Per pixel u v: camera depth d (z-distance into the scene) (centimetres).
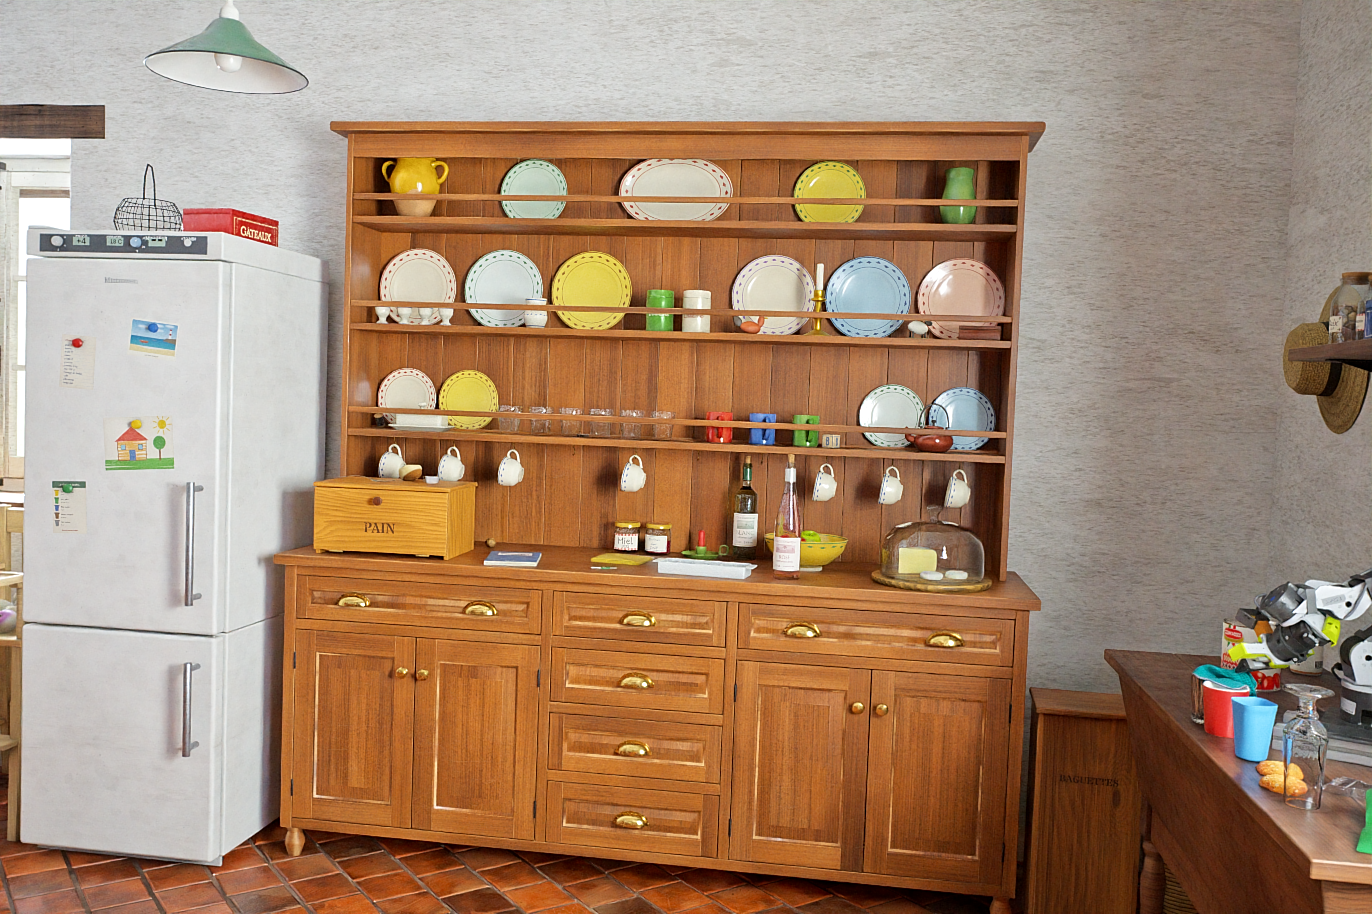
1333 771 198.6
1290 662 214.9
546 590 329.5
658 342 373.1
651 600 325.1
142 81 397.6
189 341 323.4
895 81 359.7
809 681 319.3
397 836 339.4
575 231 366.1
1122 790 305.9
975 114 356.5
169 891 319.7
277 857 345.2
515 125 349.3
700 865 326.0
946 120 357.8
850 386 364.4
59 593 332.8
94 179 401.9
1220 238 347.3
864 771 318.0
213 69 264.0
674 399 373.1
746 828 323.7
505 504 383.1
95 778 333.4
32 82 403.9
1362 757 202.6
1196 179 347.6
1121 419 353.7
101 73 399.8
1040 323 356.1
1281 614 208.9
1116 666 281.3
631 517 376.8
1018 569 360.1
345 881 330.2
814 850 321.0
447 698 335.8
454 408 382.8
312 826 343.3
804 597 318.5
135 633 330.2
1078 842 308.7
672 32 369.5
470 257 381.4
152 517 327.4
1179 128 347.7
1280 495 340.8
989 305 355.1
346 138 387.4
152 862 338.4
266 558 352.3
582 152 351.1
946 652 313.4
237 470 333.8
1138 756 282.5
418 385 384.9
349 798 342.1
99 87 400.2
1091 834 307.9
